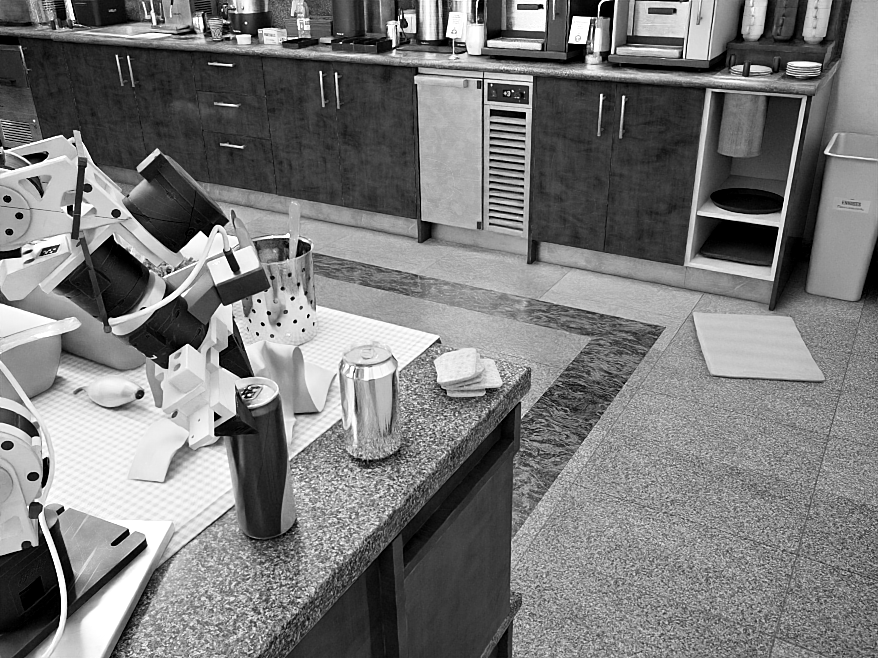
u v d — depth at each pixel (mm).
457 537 997
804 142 2978
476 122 3626
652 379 2813
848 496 2226
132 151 4879
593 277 3623
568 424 2573
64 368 1116
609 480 2313
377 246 4030
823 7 3040
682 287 3498
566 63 3385
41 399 1043
